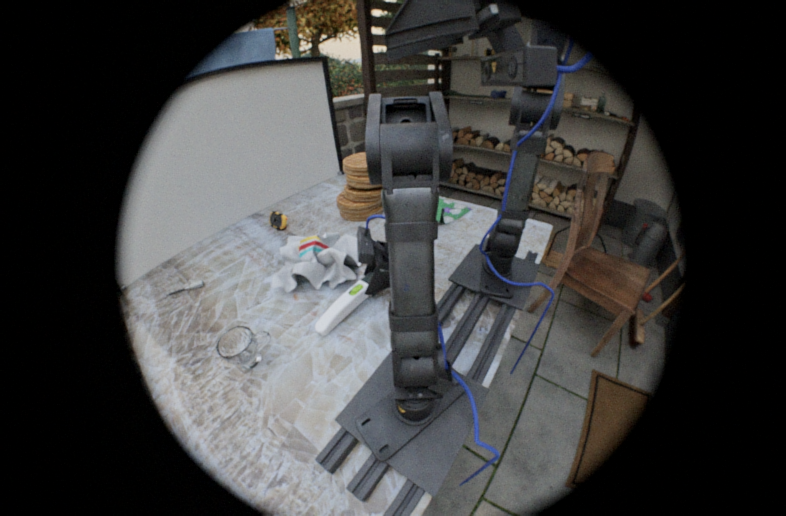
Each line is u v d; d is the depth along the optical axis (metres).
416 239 0.261
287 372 0.480
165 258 0.791
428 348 0.295
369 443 0.343
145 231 0.705
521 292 0.578
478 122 2.840
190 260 0.788
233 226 0.955
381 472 0.325
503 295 0.560
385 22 1.816
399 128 0.237
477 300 0.572
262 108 0.893
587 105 1.955
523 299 0.560
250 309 0.612
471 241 0.809
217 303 0.630
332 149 1.251
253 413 0.415
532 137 0.414
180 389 0.441
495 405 1.224
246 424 0.399
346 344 0.529
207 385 0.453
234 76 0.759
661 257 1.953
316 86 1.041
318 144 1.172
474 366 0.448
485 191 2.986
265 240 0.861
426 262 0.272
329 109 1.141
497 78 0.218
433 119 0.298
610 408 1.131
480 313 0.549
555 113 0.381
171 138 0.677
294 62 0.897
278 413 0.417
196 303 0.631
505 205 0.484
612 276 1.293
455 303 0.594
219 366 0.487
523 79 0.172
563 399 1.213
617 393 1.183
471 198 3.094
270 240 0.860
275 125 0.964
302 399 0.438
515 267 0.647
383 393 0.411
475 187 3.019
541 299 1.561
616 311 1.173
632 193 2.241
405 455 0.337
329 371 0.482
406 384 0.311
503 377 1.339
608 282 1.258
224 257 0.792
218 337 0.545
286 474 0.341
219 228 0.928
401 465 0.327
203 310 0.611
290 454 0.365
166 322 0.578
